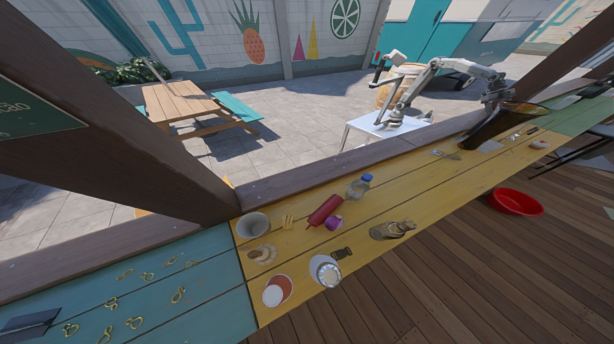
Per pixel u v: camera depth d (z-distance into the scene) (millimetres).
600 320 961
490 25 2654
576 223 1412
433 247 1275
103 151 203
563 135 957
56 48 180
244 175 1887
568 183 1751
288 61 4411
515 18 2810
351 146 2297
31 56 147
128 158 225
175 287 427
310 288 423
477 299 1038
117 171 234
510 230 1372
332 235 526
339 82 4617
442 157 816
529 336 916
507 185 1738
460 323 957
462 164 775
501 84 725
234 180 1829
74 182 221
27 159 177
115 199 276
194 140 2448
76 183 223
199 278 442
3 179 1872
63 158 191
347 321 968
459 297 1046
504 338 911
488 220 1441
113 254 449
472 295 1053
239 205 565
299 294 414
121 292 421
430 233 1358
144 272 454
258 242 512
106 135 190
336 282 247
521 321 961
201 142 2407
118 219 1481
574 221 1426
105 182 241
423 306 1025
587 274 1133
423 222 557
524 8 2676
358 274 1145
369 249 494
